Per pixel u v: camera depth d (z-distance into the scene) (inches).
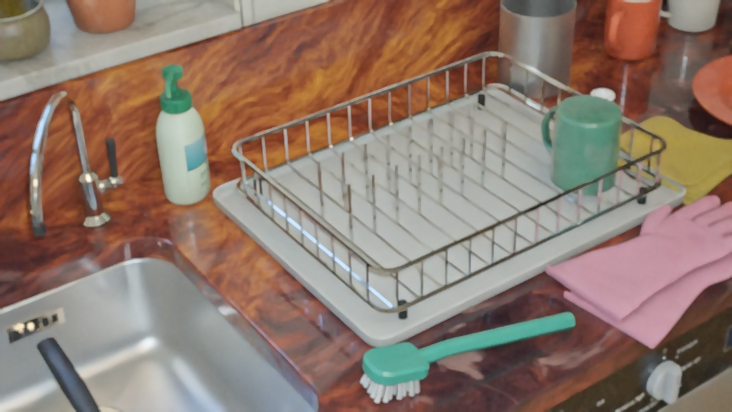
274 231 52.83
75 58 52.62
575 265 49.20
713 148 57.48
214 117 58.11
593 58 67.19
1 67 52.03
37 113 52.15
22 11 54.18
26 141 52.47
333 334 46.73
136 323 55.26
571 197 54.49
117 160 55.85
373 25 61.56
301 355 45.69
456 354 44.07
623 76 65.18
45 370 53.25
